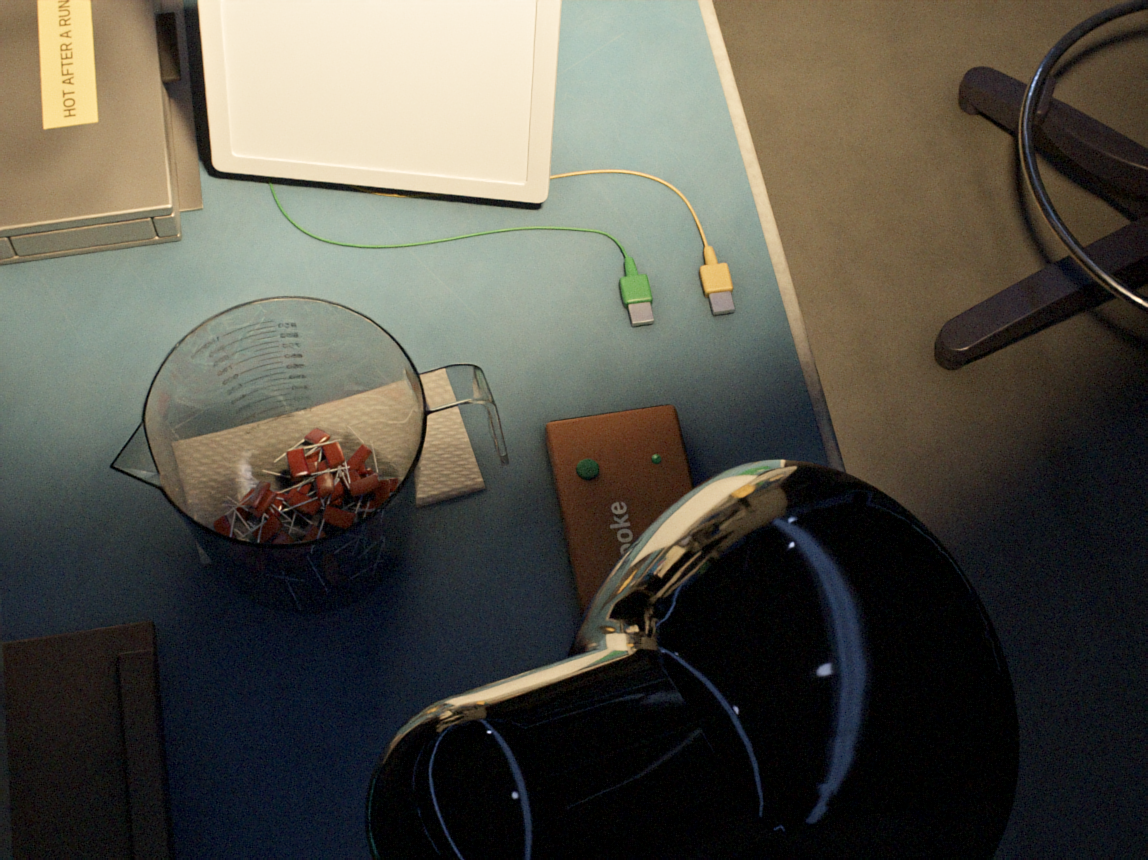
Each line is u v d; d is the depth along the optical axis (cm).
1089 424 198.6
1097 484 195.1
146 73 100.1
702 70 106.1
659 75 105.8
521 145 97.3
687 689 46.3
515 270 99.0
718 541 49.5
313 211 100.3
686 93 105.2
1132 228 198.2
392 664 88.0
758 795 46.2
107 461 92.6
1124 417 199.2
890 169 213.9
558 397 95.4
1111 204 212.9
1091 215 212.0
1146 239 197.5
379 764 44.0
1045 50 223.6
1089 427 198.5
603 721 44.2
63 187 96.3
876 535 48.8
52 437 93.1
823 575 47.9
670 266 99.5
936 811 47.3
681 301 98.5
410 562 90.6
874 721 46.4
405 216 100.4
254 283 98.0
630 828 43.5
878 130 216.6
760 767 46.1
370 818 43.7
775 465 52.4
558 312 97.8
